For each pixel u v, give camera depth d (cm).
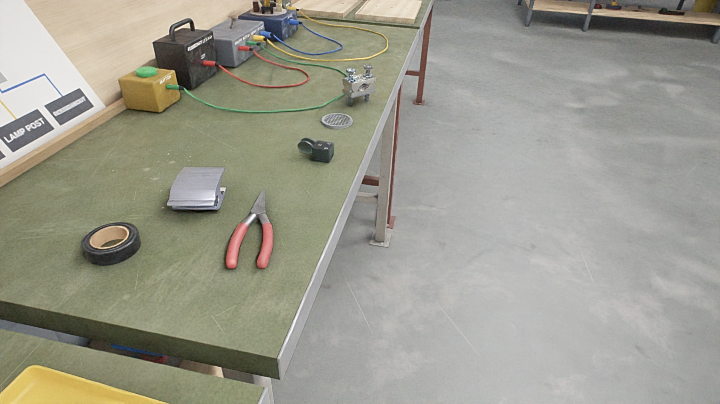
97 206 61.3
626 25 525.8
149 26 100.6
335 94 97.0
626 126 294.2
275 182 67.8
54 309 46.6
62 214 59.6
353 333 150.3
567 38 468.1
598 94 339.7
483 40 449.5
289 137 79.9
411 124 284.2
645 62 410.4
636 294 170.1
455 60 393.6
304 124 84.4
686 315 162.4
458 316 158.0
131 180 66.8
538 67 386.6
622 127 292.7
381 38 133.8
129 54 93.5
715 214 215.5
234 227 58.7
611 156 259.5
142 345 46.5
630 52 434.9
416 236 193.3
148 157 72.4
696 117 310.9
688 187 234.8
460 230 197.9
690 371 143.2
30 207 60.5
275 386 133.5
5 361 41.5
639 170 247.5
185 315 46.6
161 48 91.3
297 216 61.2
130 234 54.0
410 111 300.6
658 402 133.9
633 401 133.9
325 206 63.3
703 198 226.7
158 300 48.1
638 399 134.5
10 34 72.6
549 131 283.6
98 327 46.3
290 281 51.2
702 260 187.6
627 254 188.9
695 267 183.8
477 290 168.6
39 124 73.1
